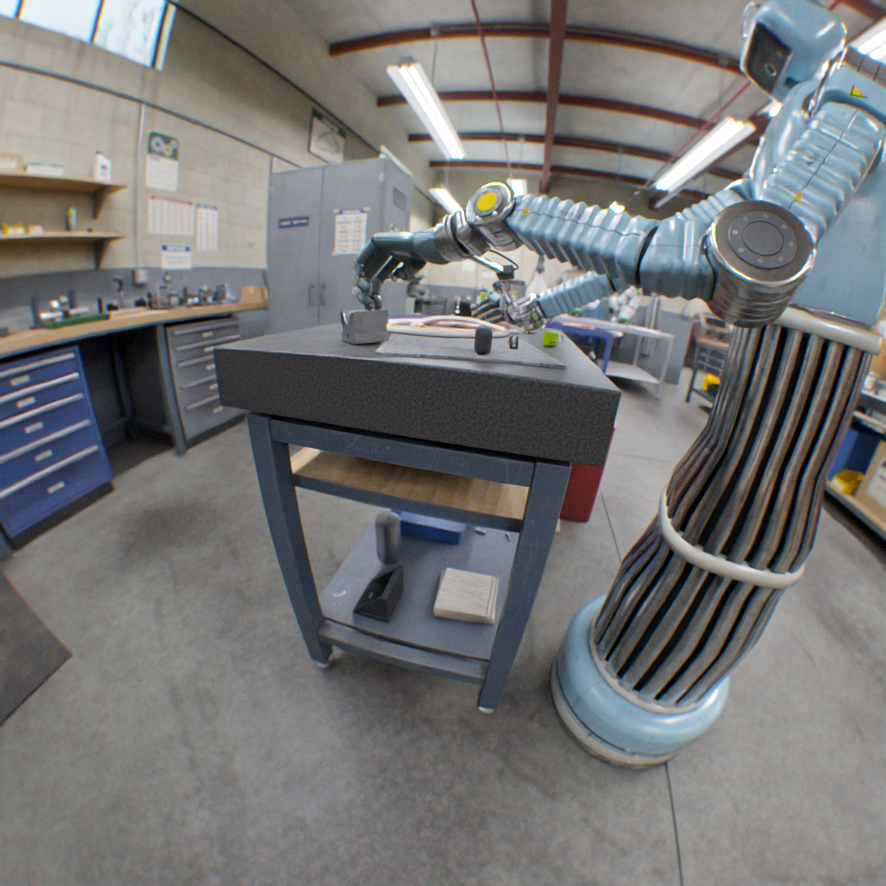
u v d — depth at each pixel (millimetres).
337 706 721
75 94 803
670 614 512
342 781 544
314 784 524
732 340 494
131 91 1117
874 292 262
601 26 2123
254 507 1457
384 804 511
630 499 1831
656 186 4216
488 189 353
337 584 891
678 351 5174
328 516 1481
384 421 449
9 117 530
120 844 243
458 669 705
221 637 828
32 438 873
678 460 2391
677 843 399
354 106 3555
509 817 502
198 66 1457
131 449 1755
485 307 989
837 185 165
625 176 6101
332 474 661
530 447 424
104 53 807
